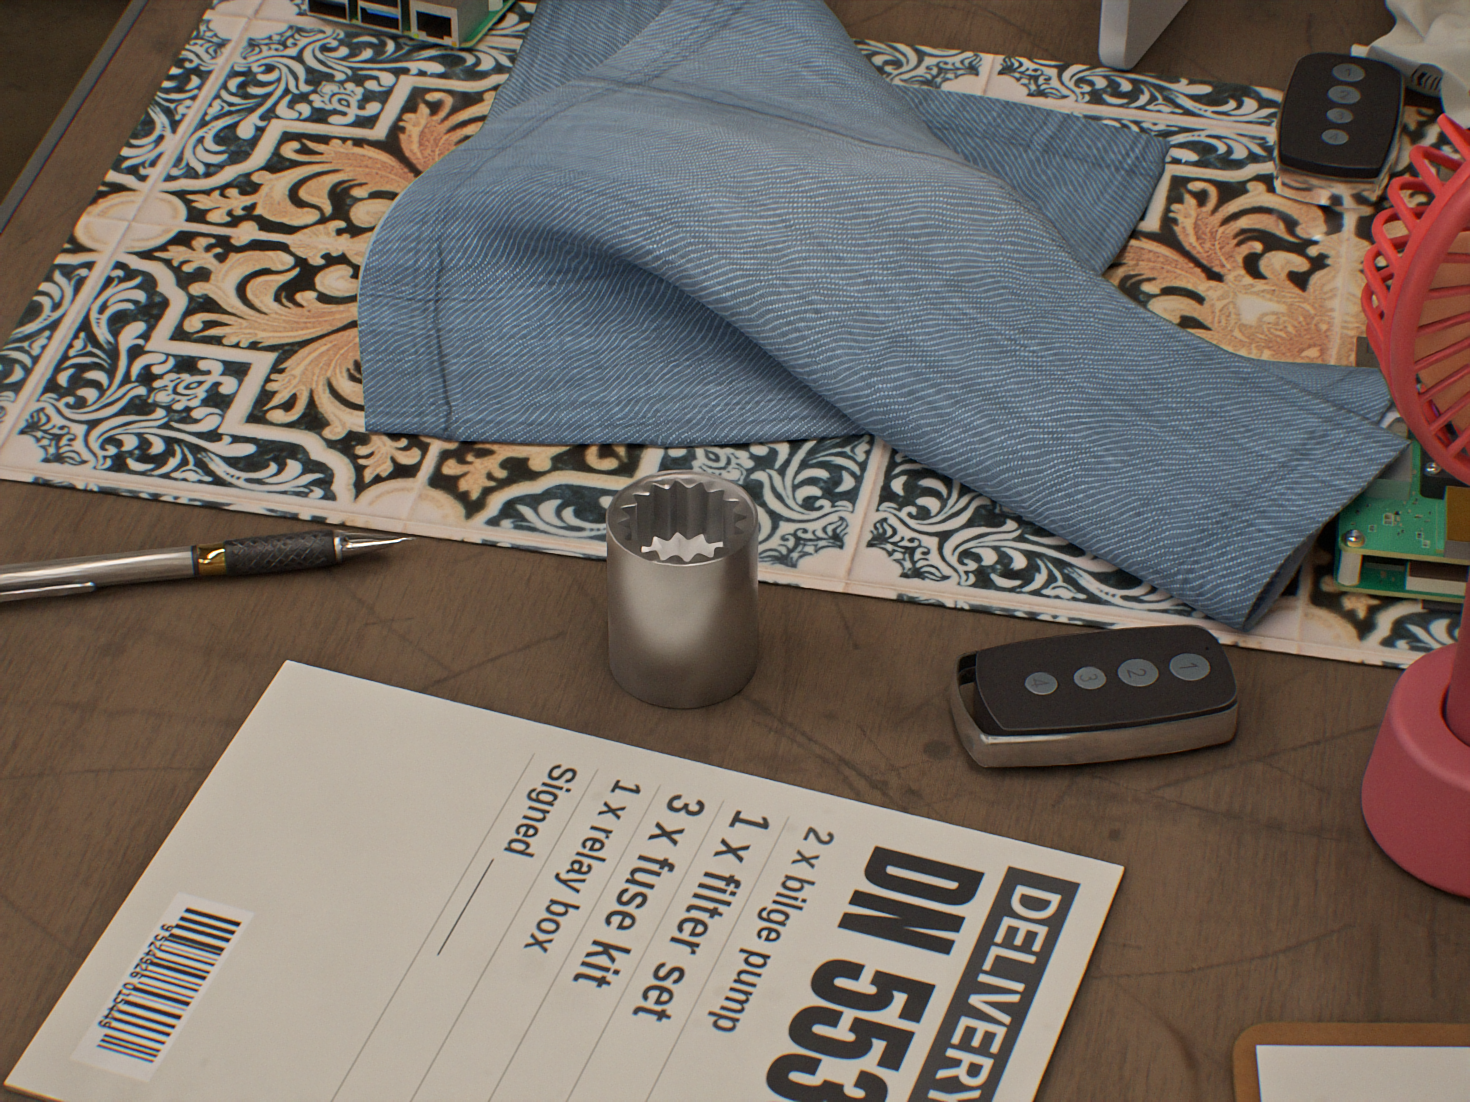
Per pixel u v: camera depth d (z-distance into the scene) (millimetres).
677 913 825
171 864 836
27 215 1041
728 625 868
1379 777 837
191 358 986
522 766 862
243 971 810
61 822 849
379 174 1054
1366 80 1074
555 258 996
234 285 1012
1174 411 931
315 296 1008
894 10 1127
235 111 1080
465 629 903
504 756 864
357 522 933
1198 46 1113
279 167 1057
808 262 958
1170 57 1107
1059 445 924
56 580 908
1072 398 932
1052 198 1041
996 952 816
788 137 998
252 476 947
